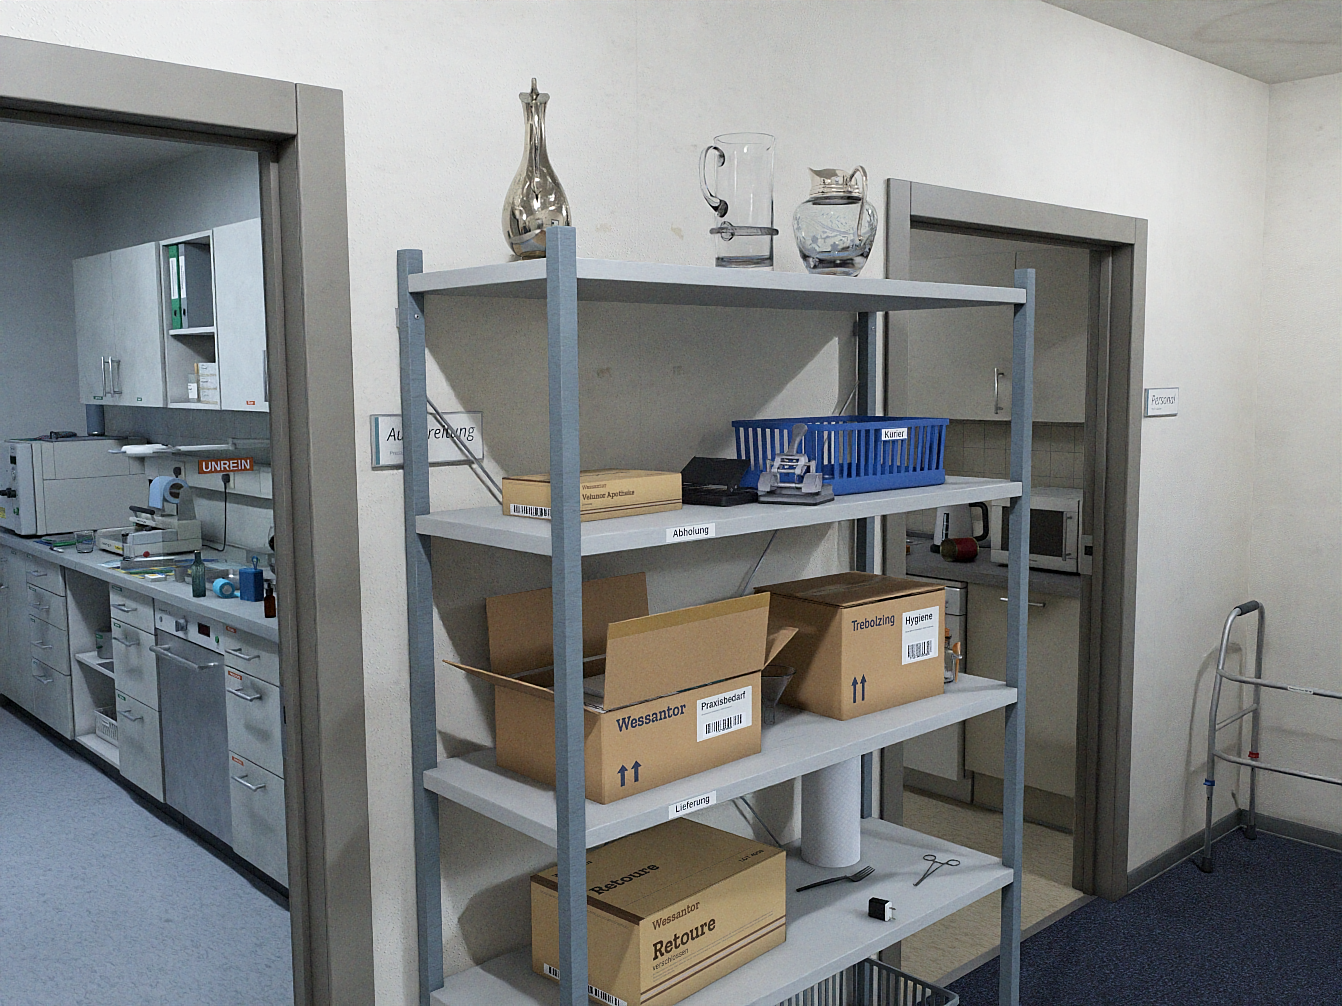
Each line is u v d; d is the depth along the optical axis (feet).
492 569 6.948
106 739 16.647
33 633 17.826
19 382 19.791
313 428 6.111
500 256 6.833
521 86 6.846
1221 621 13.596
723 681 6.581
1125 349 11.745
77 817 14.884
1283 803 13.918
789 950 7.145
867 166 8.920
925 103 9.329
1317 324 13.263
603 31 7.206
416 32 6.382
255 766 12.310
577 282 5.683
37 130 15.358
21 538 18.101
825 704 7.523
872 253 9.030
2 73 5.070
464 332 6.710
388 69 6.289
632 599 7.331
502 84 6.760
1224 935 11.541
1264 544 13.853
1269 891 12.498
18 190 19.581
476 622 6.900
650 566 7.762
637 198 7.473
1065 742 13.843
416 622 6.482
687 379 7.863
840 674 7.407
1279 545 13.733
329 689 6.273
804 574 8.773
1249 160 13.234
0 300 19.520
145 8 5.467
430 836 6.625
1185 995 10.447
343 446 6.228
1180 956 11.138
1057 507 14.111
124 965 11.142
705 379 7.971
